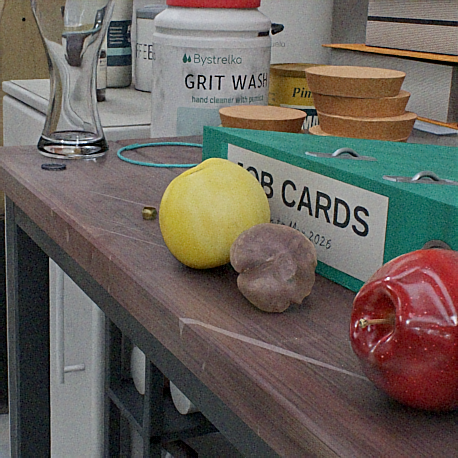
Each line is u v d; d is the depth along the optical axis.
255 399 0.460
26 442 1.050
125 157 0.968
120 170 0.908
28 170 0.899
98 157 0.966
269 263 0.549
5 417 2.186
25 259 0.994
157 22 1.155
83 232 0.703
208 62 1.115
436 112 1.045
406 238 0.534
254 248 0.553
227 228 0.583
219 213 0.583
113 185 0.846
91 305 1.330
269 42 1.157
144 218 0.737
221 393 0.496
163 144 1.037
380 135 0.875
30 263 0.997
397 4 1.134
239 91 1.131
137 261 0.633
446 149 0.826
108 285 0.654
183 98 1.136
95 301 0.745
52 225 0.775
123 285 0.625
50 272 1.518
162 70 1.152
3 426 2.143
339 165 0.601
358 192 0.568
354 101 0.876
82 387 1.404
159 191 0.828
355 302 0.426
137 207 0.772
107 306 0.718
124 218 0.738
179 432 1.213
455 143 0.992
